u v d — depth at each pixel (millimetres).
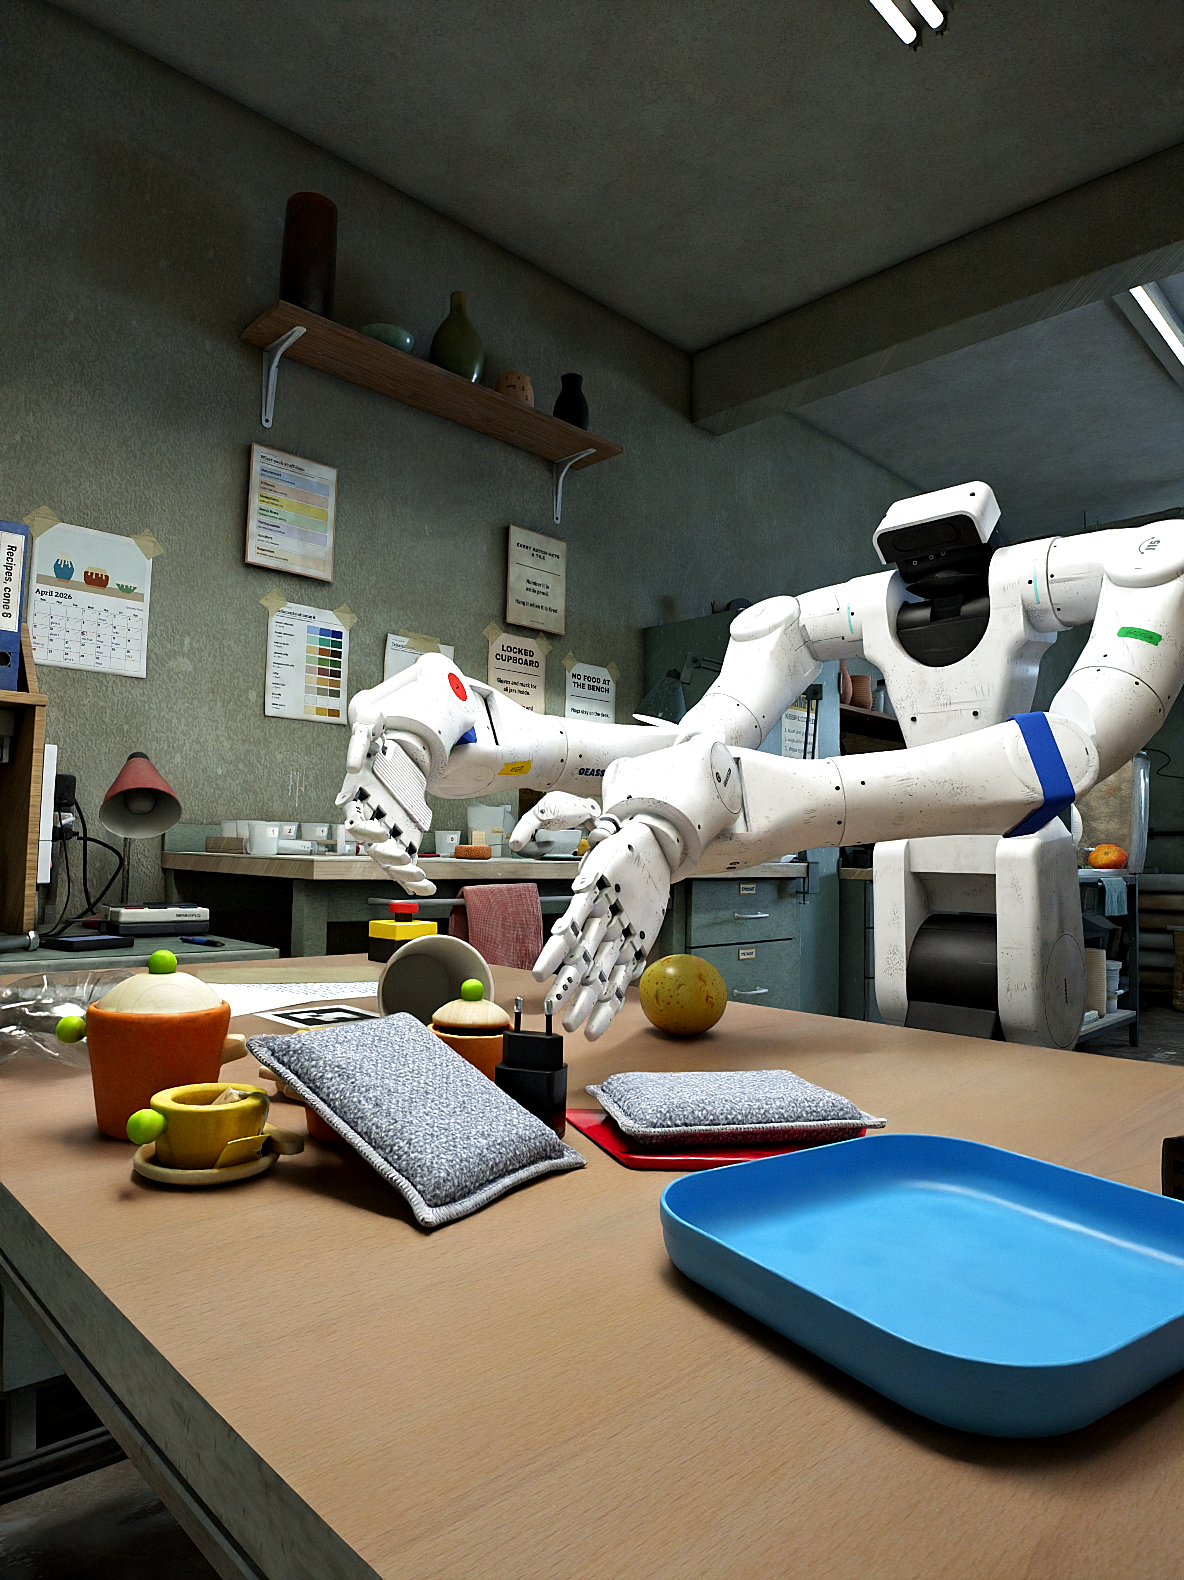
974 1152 429
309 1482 224
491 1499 220
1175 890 5941
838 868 3188
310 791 2301
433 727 792
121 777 1736
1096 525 4761
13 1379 1289
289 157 2311
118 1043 478
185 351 2119
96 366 1983
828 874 3144
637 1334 302
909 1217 401
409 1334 299
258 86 2171
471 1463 234
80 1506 1249
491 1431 248
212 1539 273
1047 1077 671
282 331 2170
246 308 2224
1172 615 865
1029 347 3254
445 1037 569
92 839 1740
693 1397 266
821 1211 406
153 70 2077
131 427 2032
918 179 2443
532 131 2315
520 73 2131
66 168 1945
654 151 2377
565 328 2957
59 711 1915
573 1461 236
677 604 3281
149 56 2071
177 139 2114
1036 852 1009
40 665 1893
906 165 2393
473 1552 202
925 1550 204
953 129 2259
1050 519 4924
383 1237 375
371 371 2356
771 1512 217
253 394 2231
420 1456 236
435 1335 299
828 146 2338
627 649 3098
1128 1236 366
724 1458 238
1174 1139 404
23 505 1878
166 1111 425
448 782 897
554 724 976
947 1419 244
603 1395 267
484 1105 461
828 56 2056
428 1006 847
